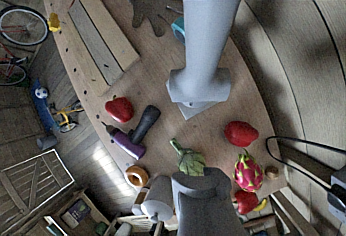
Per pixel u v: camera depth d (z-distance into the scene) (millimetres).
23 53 1268
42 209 1144
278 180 324
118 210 1814
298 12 113
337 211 118
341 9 60
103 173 1648
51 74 1465
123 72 309
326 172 165
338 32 78
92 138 1534
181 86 170
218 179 123
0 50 919
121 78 344
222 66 290
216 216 69
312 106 175
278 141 366
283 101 261
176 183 137
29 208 988
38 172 1359
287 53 179
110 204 1815
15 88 1431
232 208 85
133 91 346
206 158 351
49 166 1576
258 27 210
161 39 300
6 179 892
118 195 1703
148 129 335
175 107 334
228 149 333
